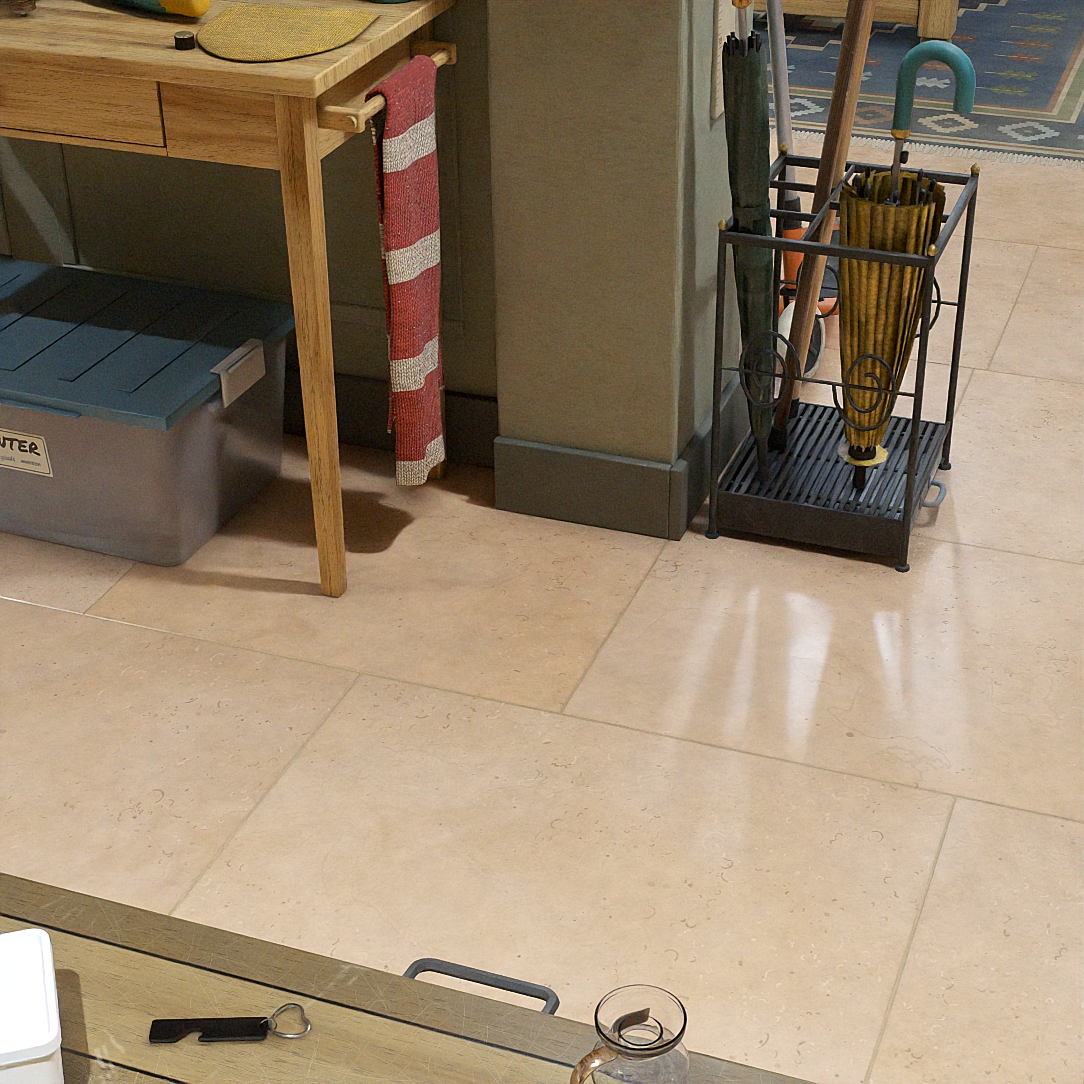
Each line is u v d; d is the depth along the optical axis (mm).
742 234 2696
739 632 2725
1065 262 3836
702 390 2985
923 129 4502
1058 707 2563
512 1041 1377
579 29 2618
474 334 3052
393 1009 1406
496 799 2413
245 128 2492
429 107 2656
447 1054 1368
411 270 2690
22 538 2973
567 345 2862
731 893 2258
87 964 1450
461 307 3031
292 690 2619
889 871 2287
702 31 2651
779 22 3169
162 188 3125
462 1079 1347
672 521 2925
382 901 2254
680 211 2701
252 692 2616
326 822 2379
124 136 2560
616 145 2680
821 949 2176
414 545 2940
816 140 4461
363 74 2611
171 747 2513
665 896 2255
